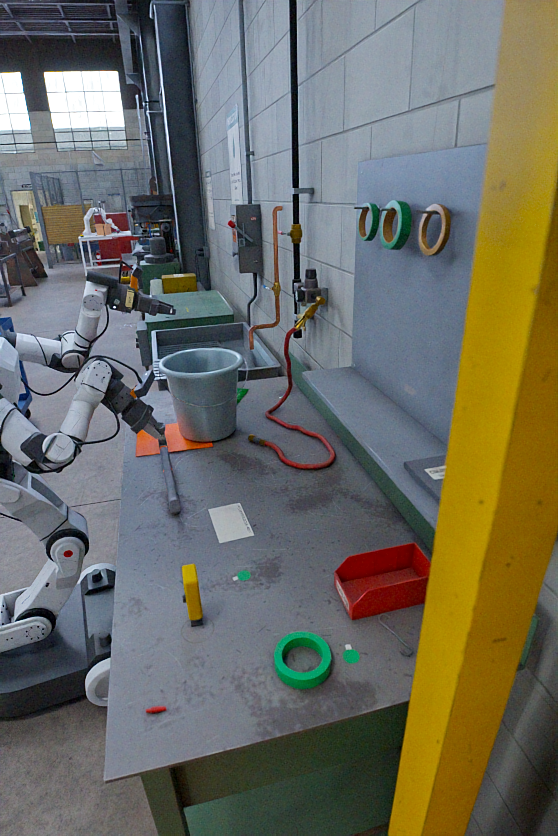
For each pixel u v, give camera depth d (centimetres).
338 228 158.0
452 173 92.8
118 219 1295.7
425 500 89.8
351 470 149.0
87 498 295.1
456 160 91.0
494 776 108.9
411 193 108.3
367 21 119.5
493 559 39.2
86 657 172.5
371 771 130.4
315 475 147.1
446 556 44.8
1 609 172.0
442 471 96.1
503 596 41.7
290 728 77.5
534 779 94.6
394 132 115.1
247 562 113.5
